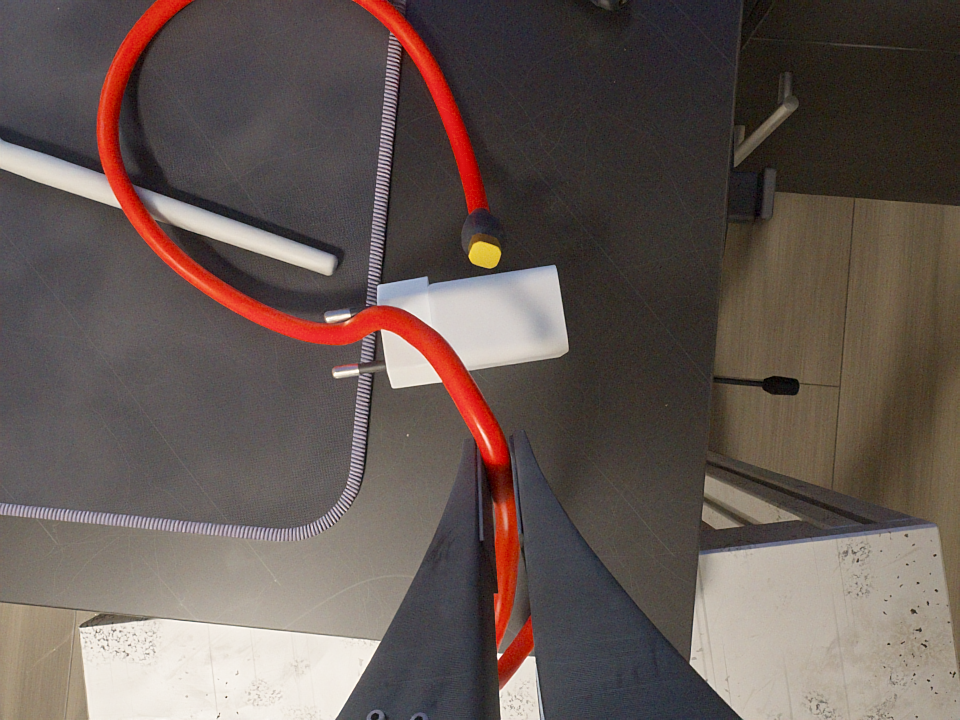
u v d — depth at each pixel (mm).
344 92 317
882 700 346
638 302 314
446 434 315
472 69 319
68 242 320
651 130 315
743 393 1042
